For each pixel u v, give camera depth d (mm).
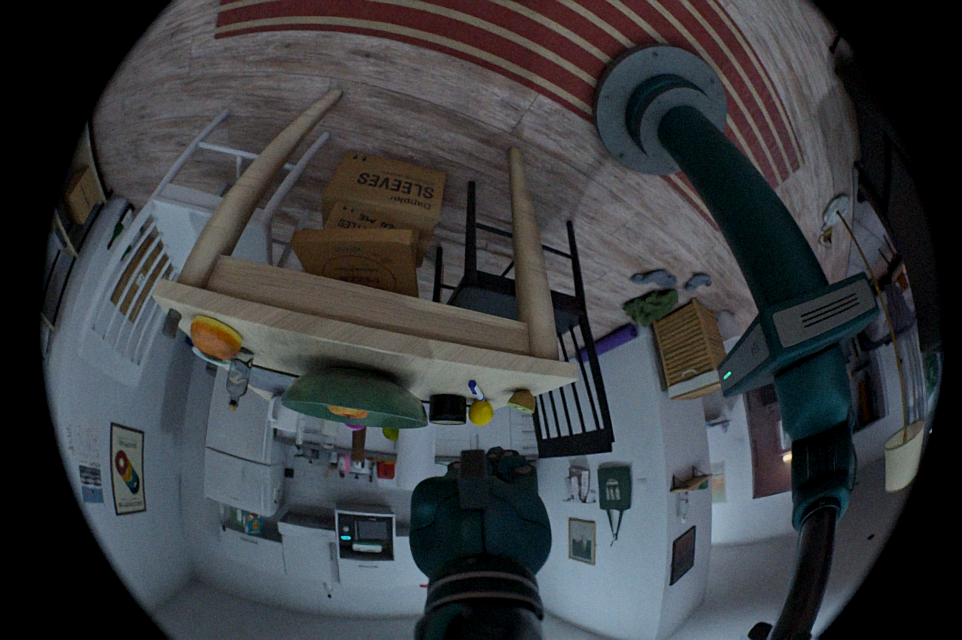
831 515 90
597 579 1585
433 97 638
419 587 1905
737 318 1963
